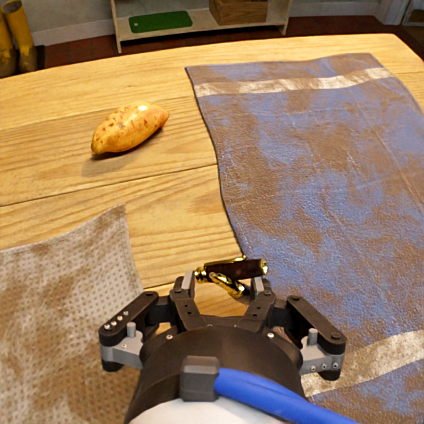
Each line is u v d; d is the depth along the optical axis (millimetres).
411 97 548
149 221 401
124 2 2109
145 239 387
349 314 335
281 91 540
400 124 507
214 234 393
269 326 207
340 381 298
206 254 378
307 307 207
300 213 407
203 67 570
